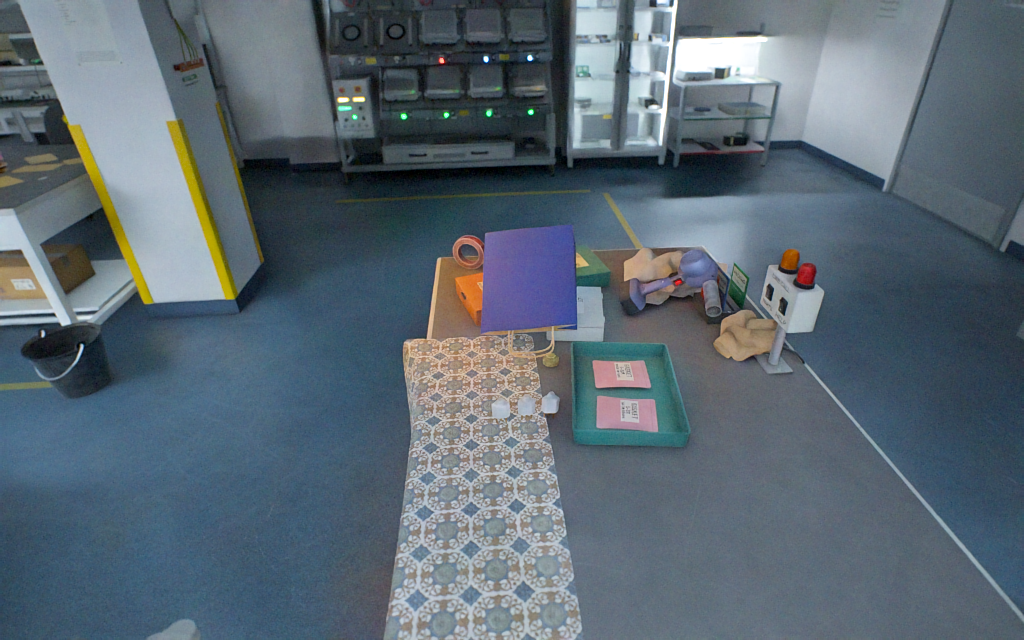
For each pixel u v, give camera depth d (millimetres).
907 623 749
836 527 886
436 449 1053
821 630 744
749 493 950
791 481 970
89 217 4591
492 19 4790
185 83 2696
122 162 2685
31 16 2339
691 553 851
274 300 3295
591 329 1343
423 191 5004
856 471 987
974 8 3847
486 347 1346
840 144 5433
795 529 884
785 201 4658
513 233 1477
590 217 4384
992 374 2571
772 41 5542
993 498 1951
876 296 3230
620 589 802
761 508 922
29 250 2428
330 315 3134
